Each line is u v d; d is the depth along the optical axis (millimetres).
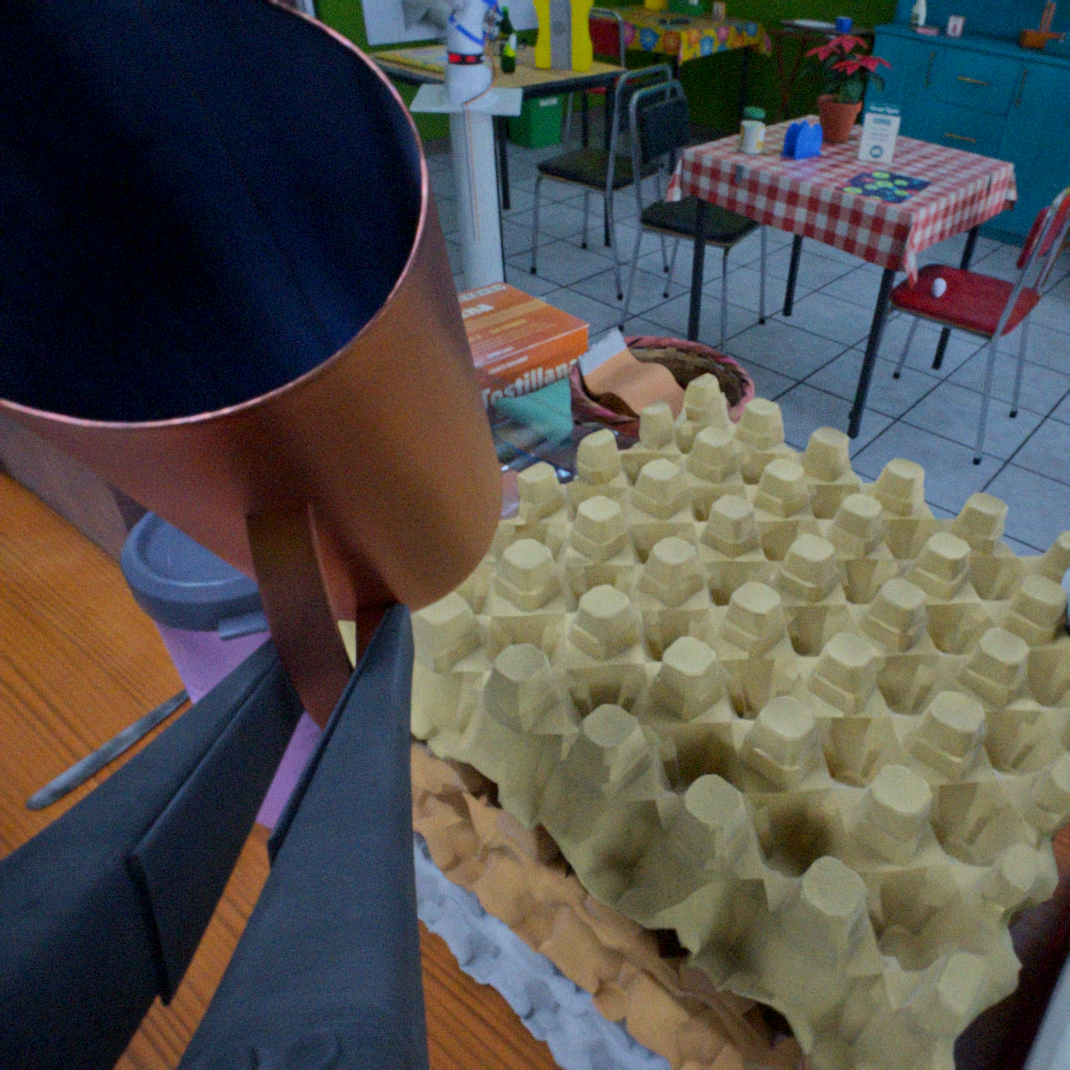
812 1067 271
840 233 2469
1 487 785
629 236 4184
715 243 2986
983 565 446
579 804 319
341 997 74
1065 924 450
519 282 3636
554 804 328
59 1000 85
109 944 92
